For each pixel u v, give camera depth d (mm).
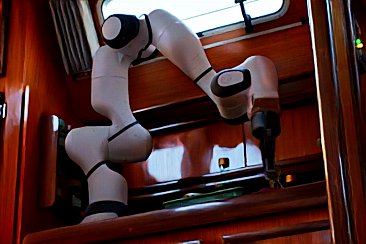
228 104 2319
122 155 2496
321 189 2009
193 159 2735
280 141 2639
